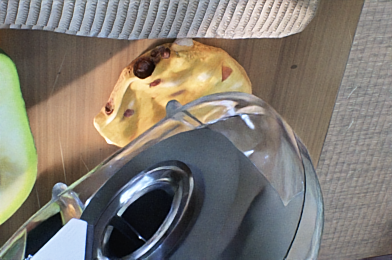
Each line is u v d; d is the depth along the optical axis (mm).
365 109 1490
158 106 388
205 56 376
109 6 305
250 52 392
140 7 309
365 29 1364
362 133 1530
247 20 331
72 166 408
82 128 394
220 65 382
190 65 375
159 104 388
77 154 404
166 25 323
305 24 345
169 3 314
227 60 381
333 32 399
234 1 321
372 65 1423
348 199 1647
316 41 399
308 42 398
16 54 357
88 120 392
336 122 1491
